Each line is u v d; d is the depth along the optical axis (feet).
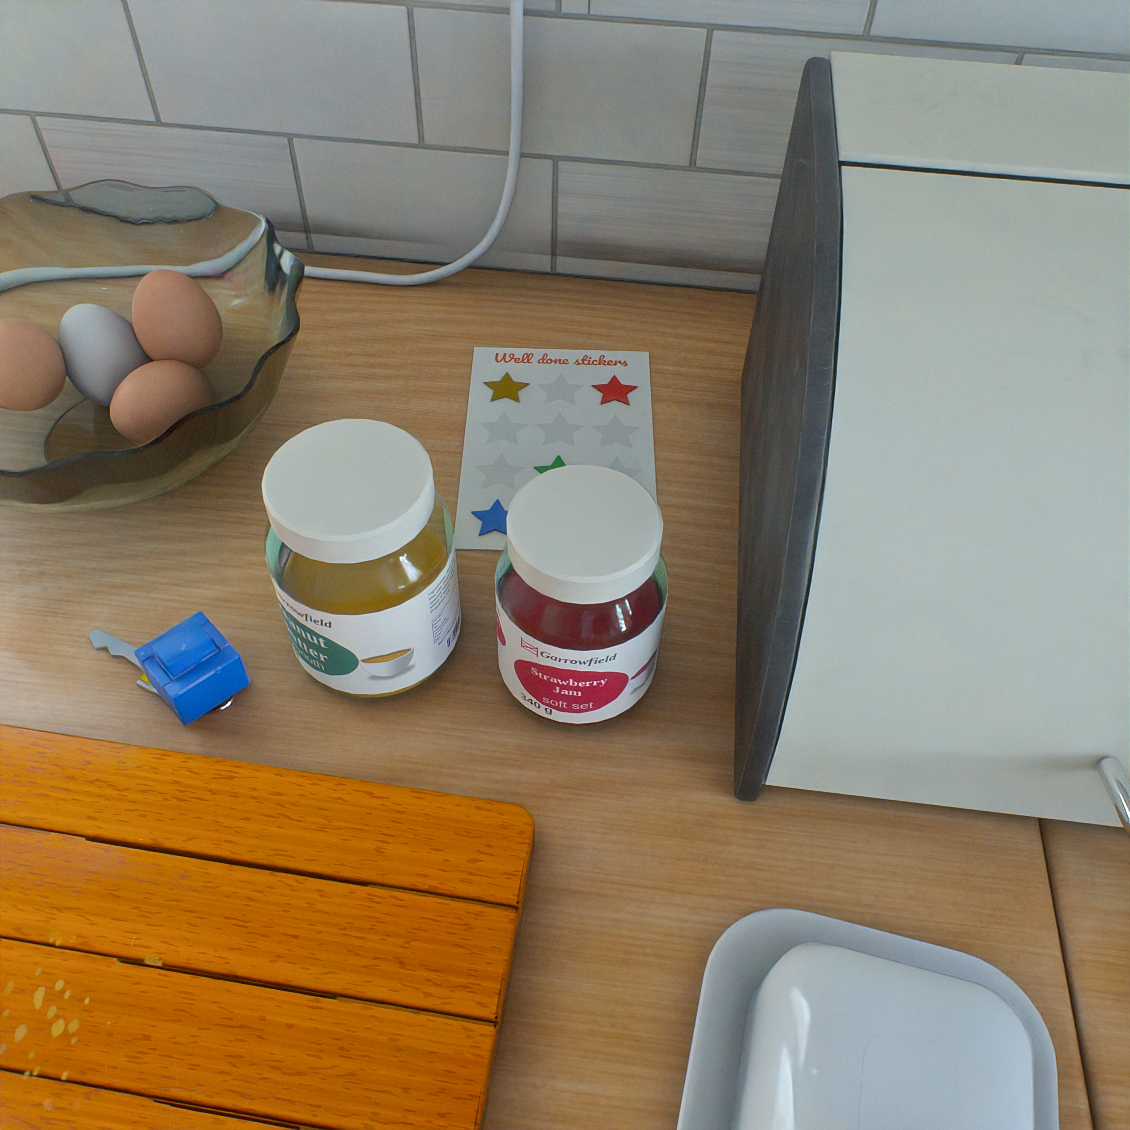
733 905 1.309
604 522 1.264
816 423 1.163
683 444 1.824
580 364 1.948
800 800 1.401
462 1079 1.122
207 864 1.267
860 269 1.213
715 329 2.026
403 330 2.004
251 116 1.933
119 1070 1.121
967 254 1.219
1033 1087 1.043
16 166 2.077
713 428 1.851
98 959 1.194
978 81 1.422
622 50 1.759
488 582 1.623
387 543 1.250
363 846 1.286
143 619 1.565
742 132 1.844
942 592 1.188
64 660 1.517
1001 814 1.395
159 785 1.331
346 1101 1.107
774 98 1.791
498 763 1.427
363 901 1.242
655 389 1.913
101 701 1.475
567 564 1.222
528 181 1.967
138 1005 1.163
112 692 1.485
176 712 1.422
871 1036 1.025
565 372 1.933
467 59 1.803
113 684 1.493
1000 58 1.696
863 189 1.274
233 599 1.592
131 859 1.269
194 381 1.705
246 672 1.460
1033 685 1.219
